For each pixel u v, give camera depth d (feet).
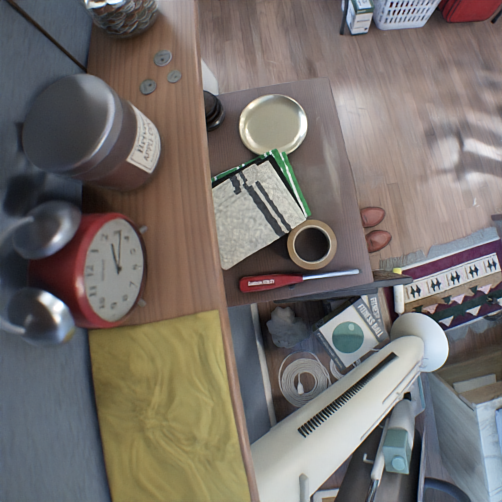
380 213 4.285
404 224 4.367
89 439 0.787
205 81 4.330
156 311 0.873
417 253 4.244
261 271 1.975
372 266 4.244
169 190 0.957
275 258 1.992
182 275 0.897
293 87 2.269
